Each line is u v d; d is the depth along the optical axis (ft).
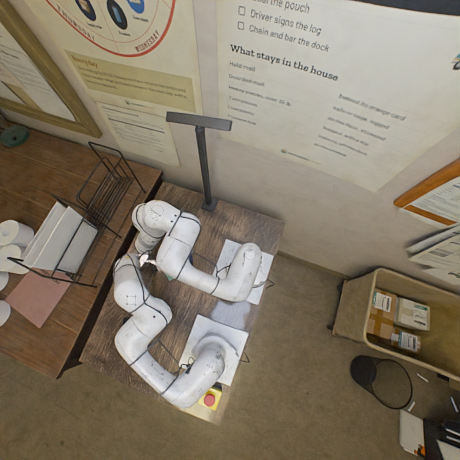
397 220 2.736
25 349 2.763
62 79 2.509
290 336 5.269
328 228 3.704
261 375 4.938
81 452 4.285
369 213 2.867
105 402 4.604
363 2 1.120
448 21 1.091
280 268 5.861
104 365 2.450
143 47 1.828
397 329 4.394
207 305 2.758
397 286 4.447
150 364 1.631
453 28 1.105
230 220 3.155
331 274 5.825
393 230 2.972
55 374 2.670
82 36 1.934
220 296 1.887
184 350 2.507
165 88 2.210
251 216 3.184
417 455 4.397
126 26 1.702
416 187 2.063
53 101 3.008
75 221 2.315
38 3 1.829
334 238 3.943
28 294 2.999
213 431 4.477
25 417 4.475
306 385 4.856
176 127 2.780
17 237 3.058
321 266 5.565
